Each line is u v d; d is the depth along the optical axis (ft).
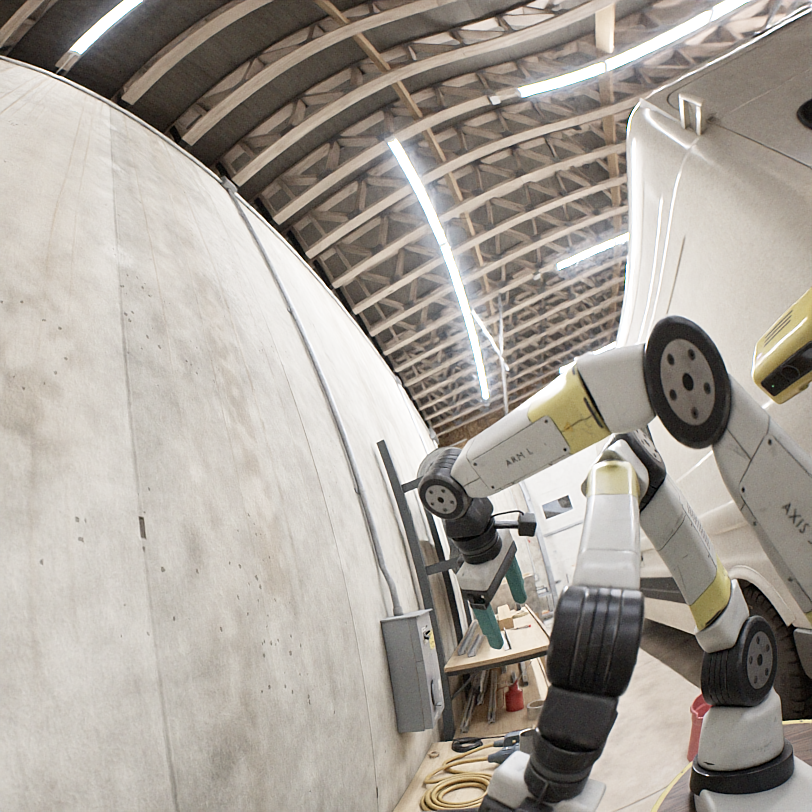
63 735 1.035
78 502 1.371
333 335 6.396
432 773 2.649
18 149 1.857
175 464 1.822
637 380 0.414
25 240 1.612
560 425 0.743
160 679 1.354
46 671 1.078
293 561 2.304
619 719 3.640
